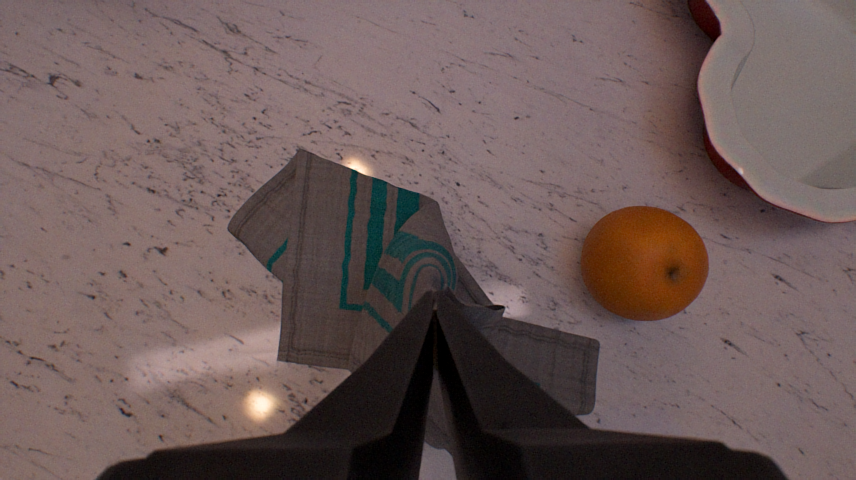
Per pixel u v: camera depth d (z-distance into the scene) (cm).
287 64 33.4
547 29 35.6
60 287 28.9
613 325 30.7
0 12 32.9
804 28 36.3
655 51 35.7
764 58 35.4
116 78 32.3
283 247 29.6
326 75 33.4
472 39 34.9
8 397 27.3
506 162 32.8
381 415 7.3
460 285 30.5
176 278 29.5
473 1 35.7
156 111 32.0
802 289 32.1
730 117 28.5
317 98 33.0
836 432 30.0
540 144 33.3
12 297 28.6
